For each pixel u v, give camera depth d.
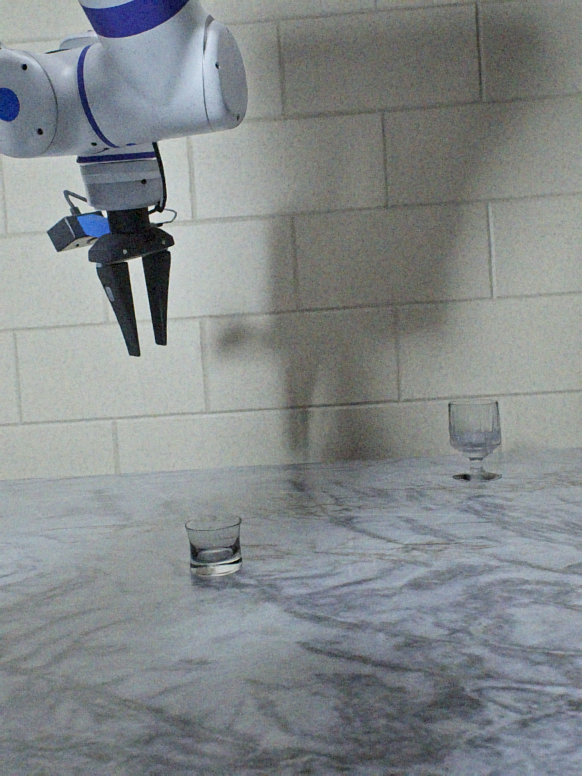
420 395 1.405
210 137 1.404
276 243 1.407
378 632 0.535
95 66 0.638
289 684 0.463
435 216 1.391
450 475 1.103
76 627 0.583
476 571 0.656
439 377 1.402
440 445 1.408
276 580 0.667
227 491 1.089
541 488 0.975
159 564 0.740
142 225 0.846
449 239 1.391
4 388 1.443
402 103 1.385
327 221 1.400
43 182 1.423
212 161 1.406
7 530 0.930
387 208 1.394
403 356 1.404
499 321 1.393
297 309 1.410
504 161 1.380
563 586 0.605
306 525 0.859
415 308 1.399
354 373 1.410
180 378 1.426
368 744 0.389
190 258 1.415
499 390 1.398
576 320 1.386
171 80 0.612
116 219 0.836
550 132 1.374
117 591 0.664
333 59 1.388
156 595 0.647
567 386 1.392
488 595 0.595
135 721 0.429
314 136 1.395
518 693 0.433
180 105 0.631
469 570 0.660
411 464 1.217
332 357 1.410
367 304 1.403
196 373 1.424
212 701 0.447
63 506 1.056
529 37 1.369
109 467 1.439
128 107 0.641
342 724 0.411
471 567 0.668
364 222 1.397
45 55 0.653
